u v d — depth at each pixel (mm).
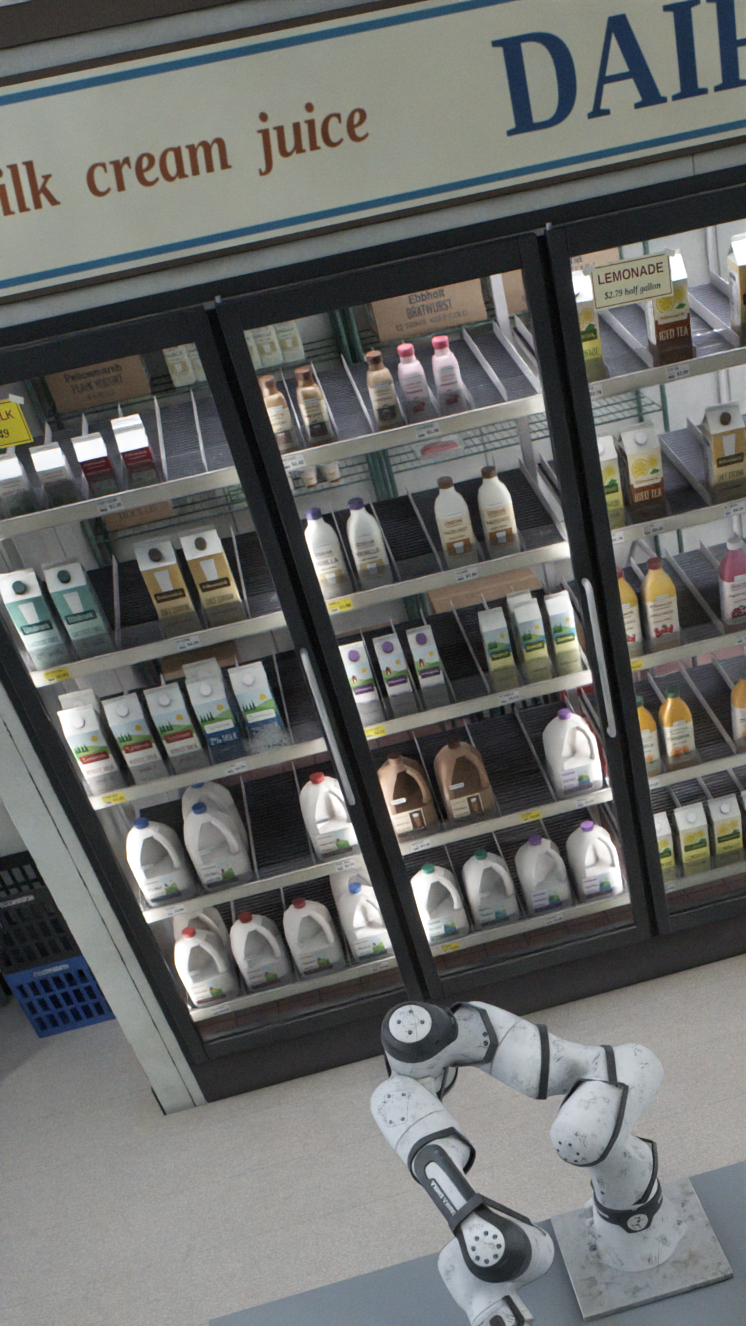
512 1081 2146
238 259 2945
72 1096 4509
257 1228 3872
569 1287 2344
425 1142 2048
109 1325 3666
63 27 2624
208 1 2655
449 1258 2053
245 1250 3809
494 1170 3905
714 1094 4012
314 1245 3782
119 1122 4358
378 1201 3880
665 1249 2330
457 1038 2137
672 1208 2327
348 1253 3737
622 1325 2261
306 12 2712
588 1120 2057
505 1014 2157
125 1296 3742
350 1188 3942
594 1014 4409
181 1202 4010
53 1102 4499
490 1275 1949
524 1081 2131
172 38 2685
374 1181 3949
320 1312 2389
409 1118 2080
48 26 2618
